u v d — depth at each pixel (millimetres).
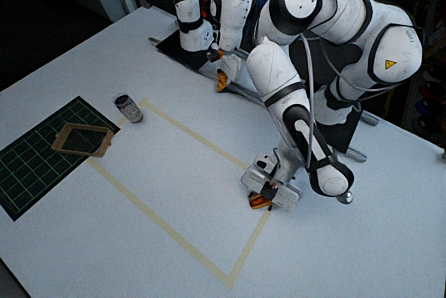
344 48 2376
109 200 634
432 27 2383
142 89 857
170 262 560
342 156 740
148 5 1129
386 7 441
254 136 766
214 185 670
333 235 610
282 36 398
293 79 417
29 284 525
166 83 878
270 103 435
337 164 403
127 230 595
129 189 653
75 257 557
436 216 649
